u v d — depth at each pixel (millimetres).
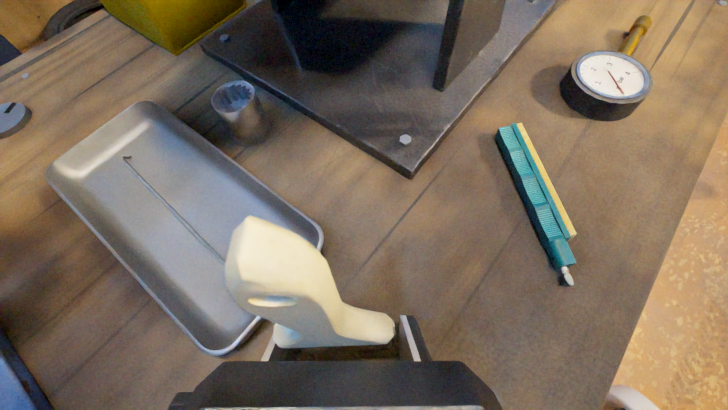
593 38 336
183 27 352
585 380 200
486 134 289
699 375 874
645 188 256
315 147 293
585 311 218
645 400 713
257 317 207
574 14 355
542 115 295
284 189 275
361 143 280
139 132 309
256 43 345
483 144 284
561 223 232
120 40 381
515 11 345
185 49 365
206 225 261
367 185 272
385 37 337
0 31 1611
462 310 223
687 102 292
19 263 259
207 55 360
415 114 288
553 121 291
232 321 226
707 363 885
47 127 324
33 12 1663
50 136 319
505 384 201
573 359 205
